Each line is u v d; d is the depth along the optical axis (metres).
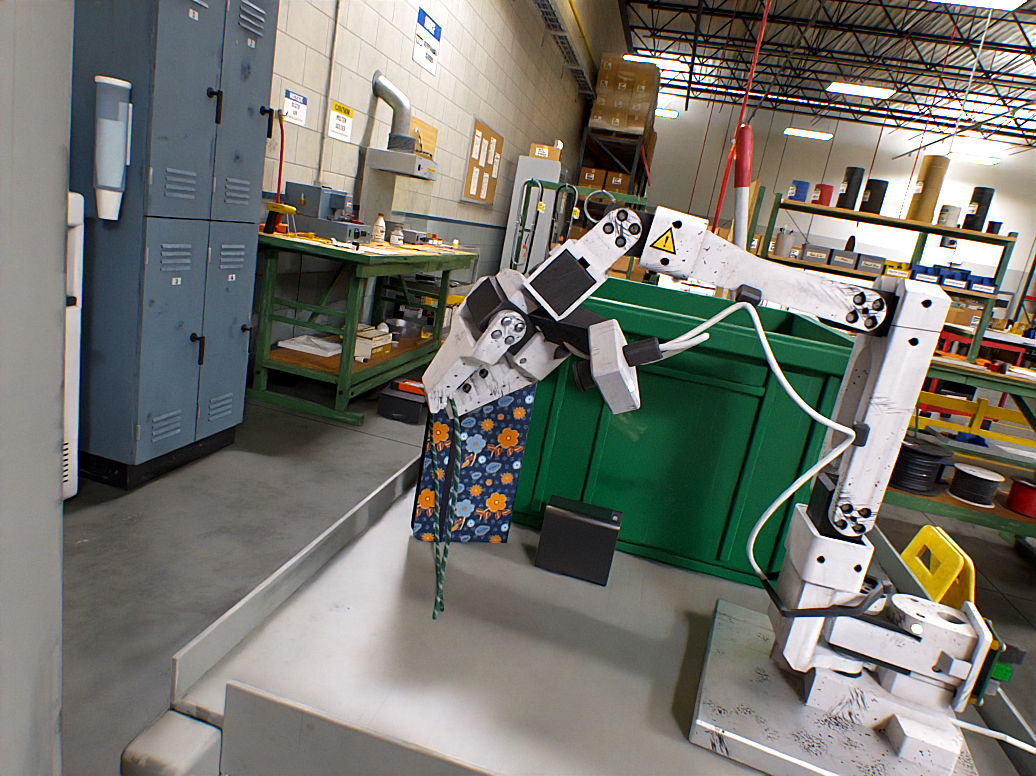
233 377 2.702
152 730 0.329
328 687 0.374
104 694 1.409
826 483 0.393
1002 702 0.433
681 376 0.548
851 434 0.354
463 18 5.586
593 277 0.366
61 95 0.133
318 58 3.647
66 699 1.377
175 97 2.065
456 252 4.455
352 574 0.491
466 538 0.568
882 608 0.398
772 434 0.546
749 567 0.571
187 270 2.297
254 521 2.244
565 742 0.365
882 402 0.356
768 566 0.567
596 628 0.478
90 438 2.282
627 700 0.408
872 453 0.363
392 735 0.316
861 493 0.368
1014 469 4.976
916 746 0.369
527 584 0.521
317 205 3.481
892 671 0.395
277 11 2.449
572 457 0.590
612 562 0.581
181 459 2.541
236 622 0.390
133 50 1.965
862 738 0.385
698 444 0.561
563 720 0.381
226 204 2.420
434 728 0.358
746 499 0.561
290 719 0.324
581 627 0.476
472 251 5.351
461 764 0.306
